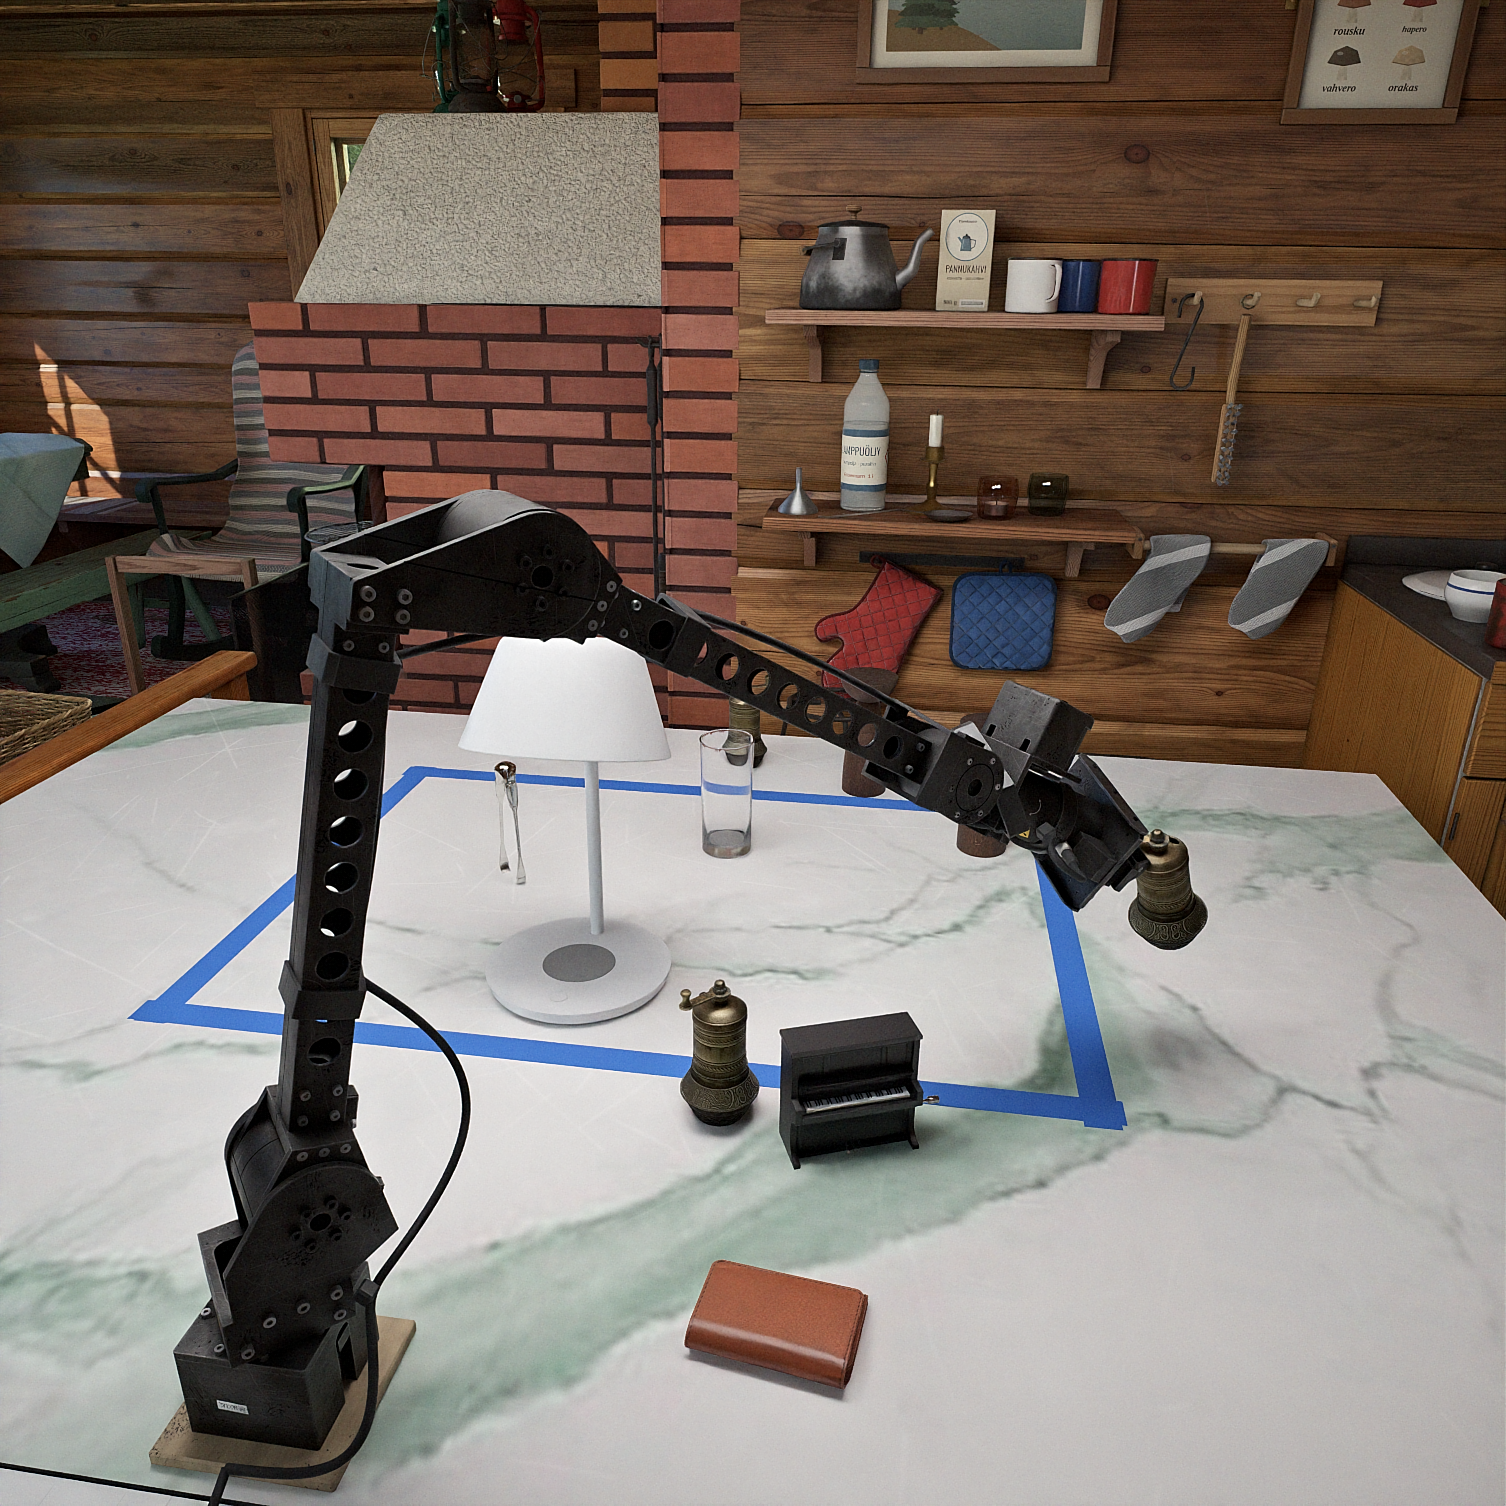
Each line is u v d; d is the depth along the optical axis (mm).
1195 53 1873
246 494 4553
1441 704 1711
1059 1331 805
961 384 2113
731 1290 807
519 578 613
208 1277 696
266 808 1580
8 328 4907
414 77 4332
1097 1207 913
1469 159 1879
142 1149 961
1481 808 1654
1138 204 1962
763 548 2262
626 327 2565
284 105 4425
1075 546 2083
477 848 1476
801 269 2067
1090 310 1949
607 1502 688
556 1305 820
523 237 2640
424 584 587
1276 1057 1095
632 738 1043
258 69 4412
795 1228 889
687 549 2288
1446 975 1229
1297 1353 790
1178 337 2031
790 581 2278
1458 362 1990
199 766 1712
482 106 2705
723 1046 963
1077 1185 935
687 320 2122
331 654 595
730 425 2181
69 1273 841
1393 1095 1045
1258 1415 746
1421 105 1855
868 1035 943
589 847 1217
